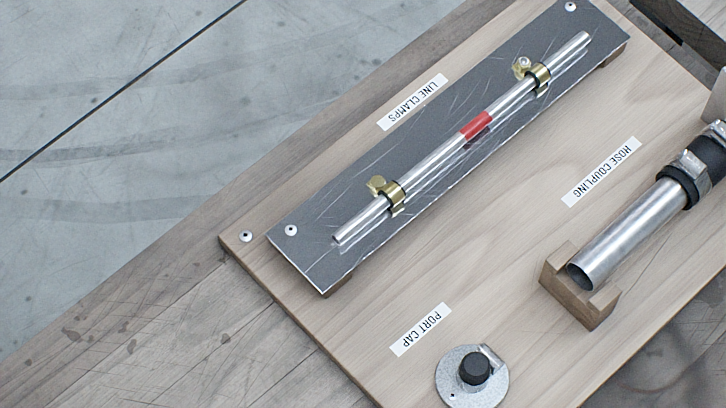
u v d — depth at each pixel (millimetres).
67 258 1924
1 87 2044
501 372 898
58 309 1890
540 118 987
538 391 897
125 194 1970
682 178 903
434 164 939
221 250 950
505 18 1025
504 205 956
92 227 1946
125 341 919
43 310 1888
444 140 959
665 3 1066
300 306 920
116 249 1932
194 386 906
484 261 937
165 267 943
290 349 919
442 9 2121
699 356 923
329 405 903
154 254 947
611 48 996
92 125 2019
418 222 949
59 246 1932
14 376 905
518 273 934
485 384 884
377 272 932
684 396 910
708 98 967
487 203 957
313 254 919
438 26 1034
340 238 912
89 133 2013
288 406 902
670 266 938
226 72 2063
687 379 915
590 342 913
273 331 924
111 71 2060
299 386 908
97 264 1921
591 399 908
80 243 1934
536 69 969
